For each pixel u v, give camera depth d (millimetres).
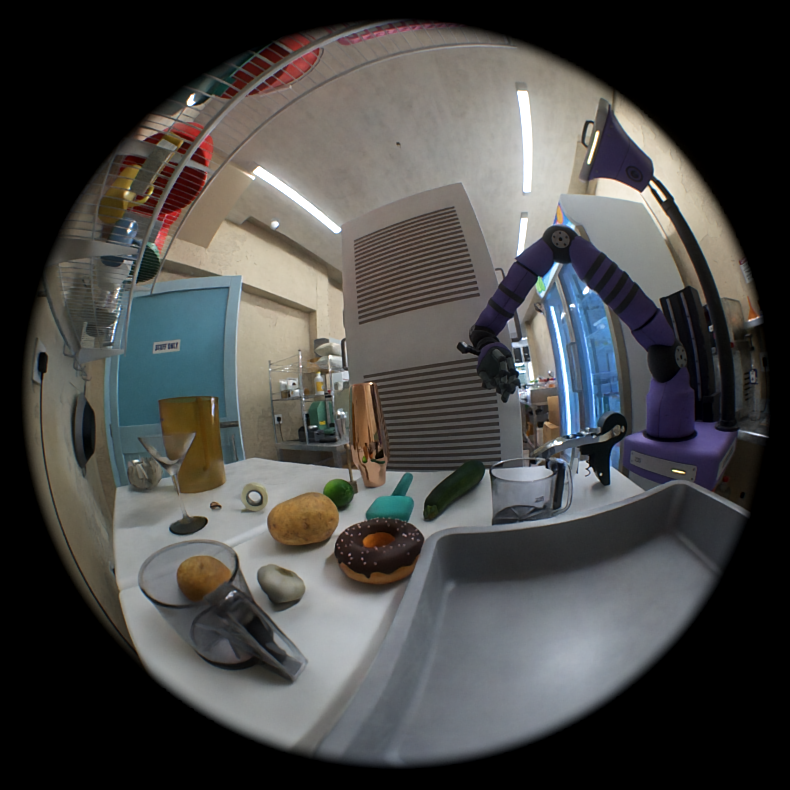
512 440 657
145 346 745
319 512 250
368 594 163
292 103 148
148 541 151
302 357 2274
